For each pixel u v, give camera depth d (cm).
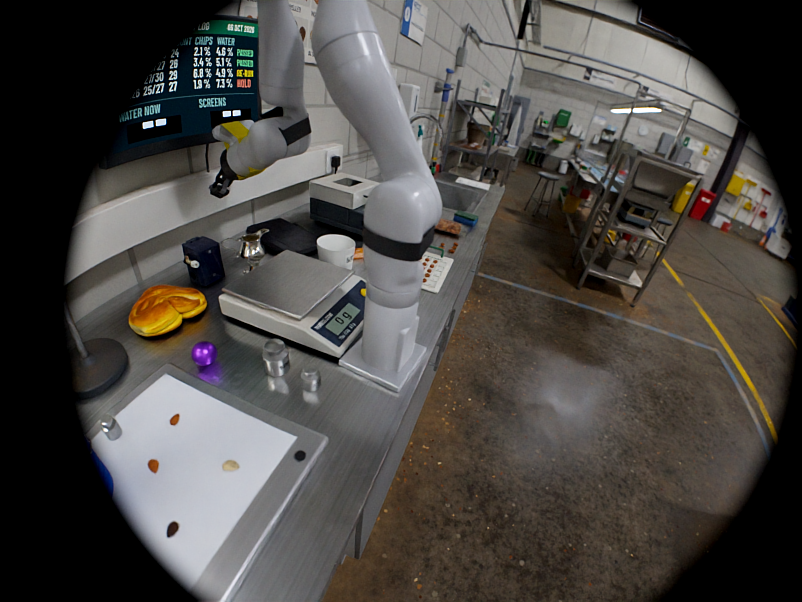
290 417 49.3
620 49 767.8
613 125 877.5
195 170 73.5
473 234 128.5
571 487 143.9
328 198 103.3
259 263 83.2
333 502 40.4
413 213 41.5
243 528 33.7
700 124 796.9
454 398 176.1
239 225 94.9
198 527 32.3
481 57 327.1
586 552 120.0
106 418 35.9
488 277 301.4
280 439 43.7
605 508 137.1
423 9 157.0
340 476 43.4
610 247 326.8
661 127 838.8
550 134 942.0
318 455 43.7
